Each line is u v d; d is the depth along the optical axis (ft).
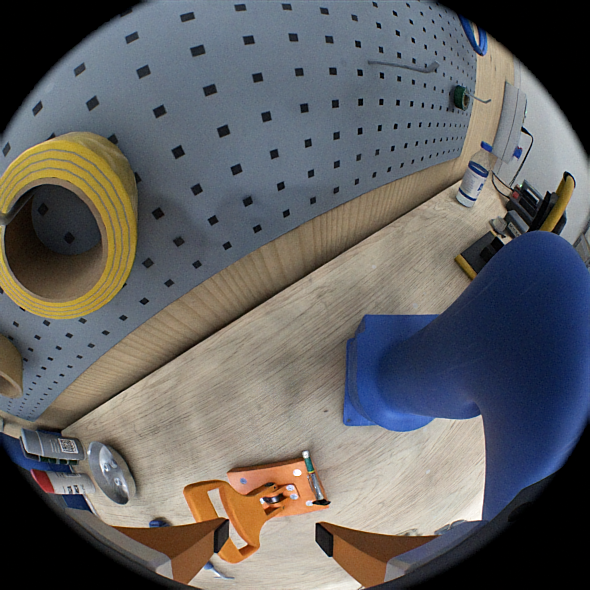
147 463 0.688
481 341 0.168
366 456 0.665
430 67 0.200
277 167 0.564
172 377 0.965
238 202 0.589
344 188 0.795
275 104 0.390
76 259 0.321
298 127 0.481
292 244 1.011
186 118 0.313
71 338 0.473
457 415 0.243
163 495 0.575
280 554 0.361
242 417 0.835
